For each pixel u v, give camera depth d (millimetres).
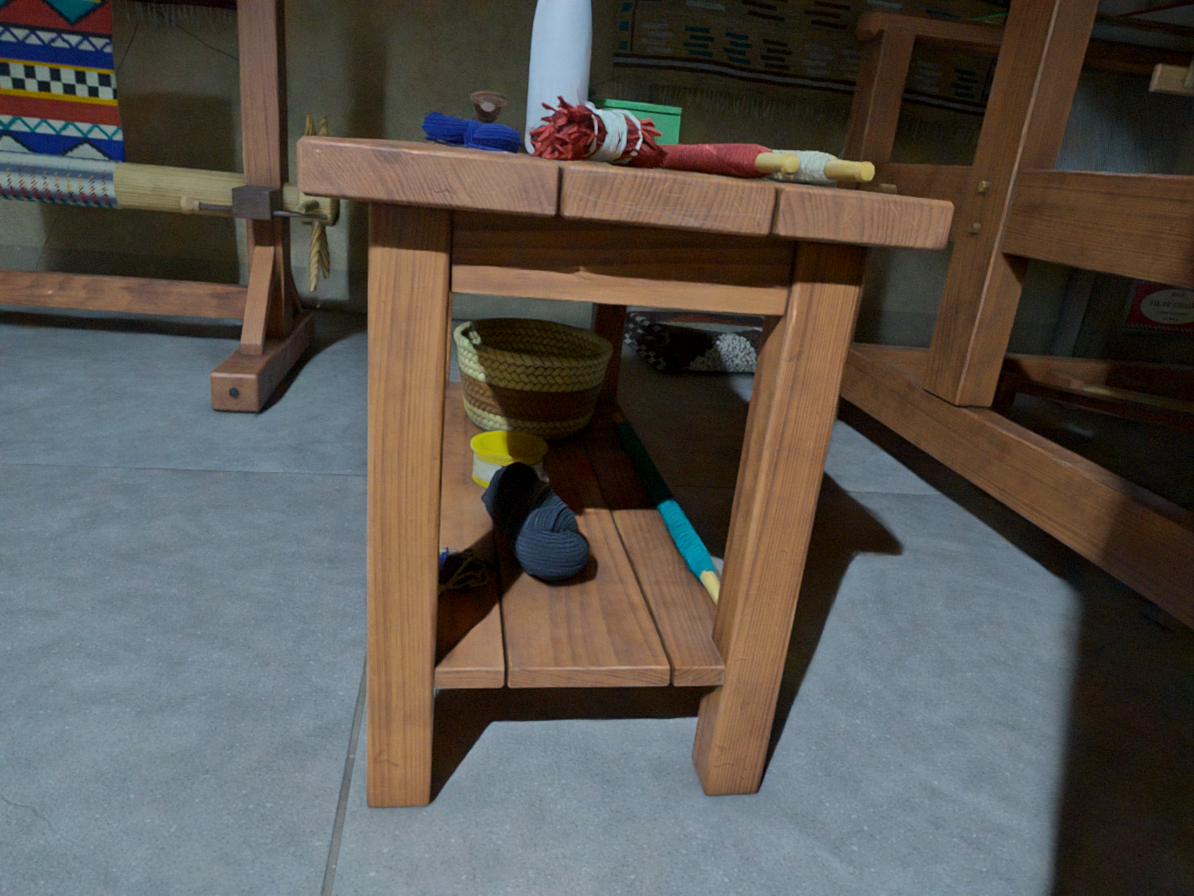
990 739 823
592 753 747
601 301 552
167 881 580
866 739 804
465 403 1162
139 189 1632
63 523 1058
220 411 1523
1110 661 989
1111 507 1004
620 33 2300
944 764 781
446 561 762
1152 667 985
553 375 1064
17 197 1622
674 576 804
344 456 1372
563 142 524
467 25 2263
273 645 854
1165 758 822
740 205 501
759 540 625
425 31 2252
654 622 729
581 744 757
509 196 479
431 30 2253
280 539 1074
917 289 2732
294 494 1210
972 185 1288
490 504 852
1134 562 967
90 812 630
